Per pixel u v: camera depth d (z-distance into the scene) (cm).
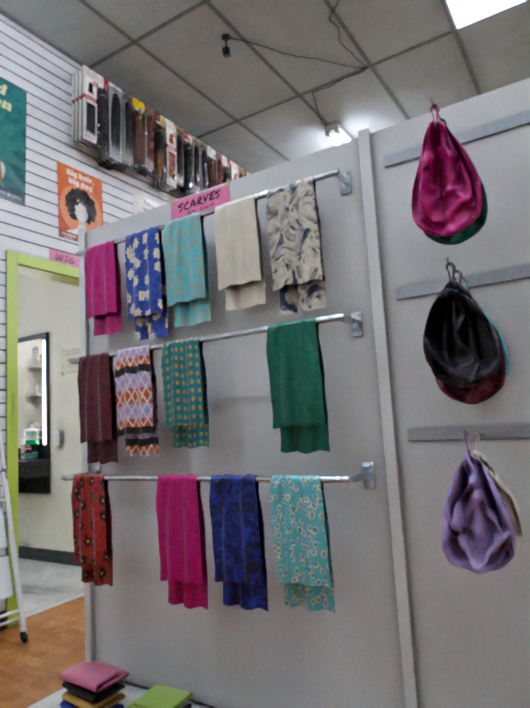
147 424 175.0
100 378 187.7
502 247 133.2
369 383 149.0
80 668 175.2
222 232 169.8
